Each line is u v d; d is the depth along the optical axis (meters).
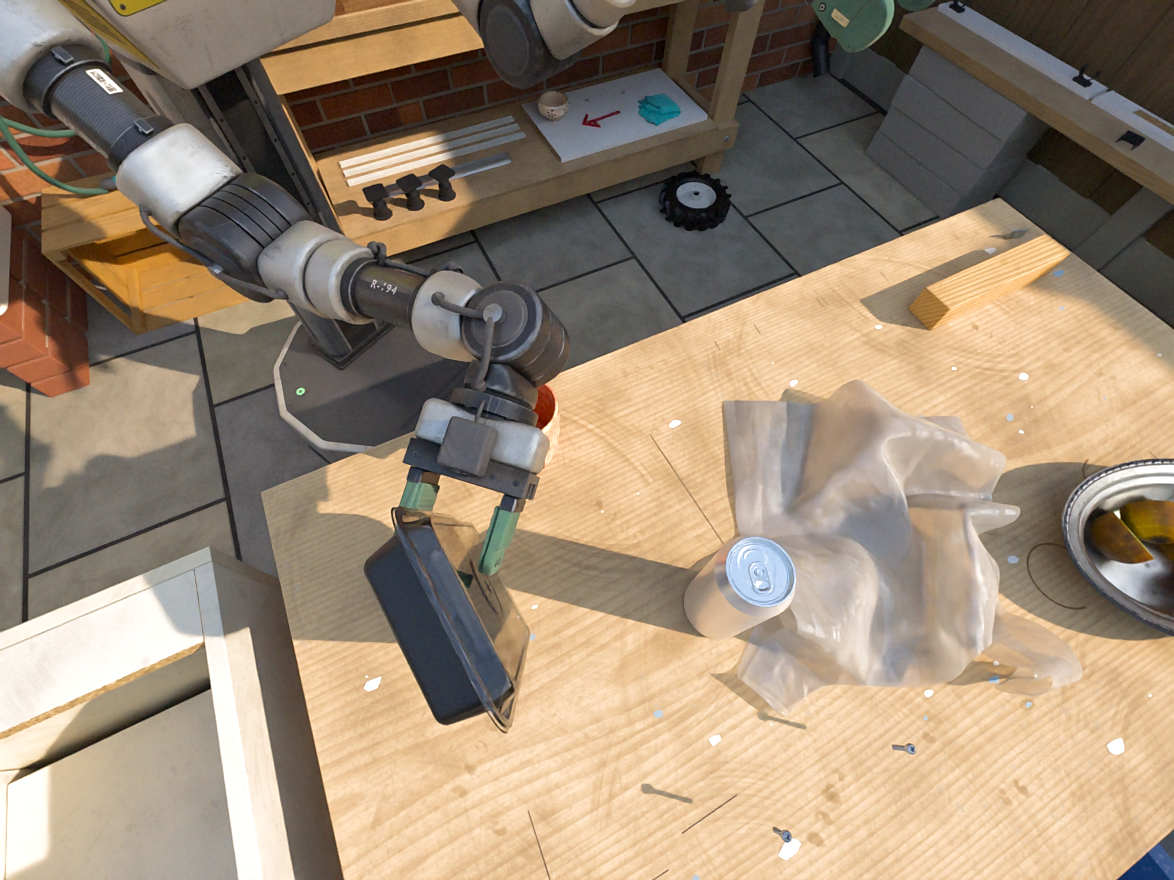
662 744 0.486
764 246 1.836
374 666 0.514
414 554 0.303
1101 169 1.690
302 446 1.429
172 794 0.745
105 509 1.333
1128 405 0.677
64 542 1.290
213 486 1.367
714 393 0.676
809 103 2.272
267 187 0.489
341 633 0.529
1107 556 0.563
